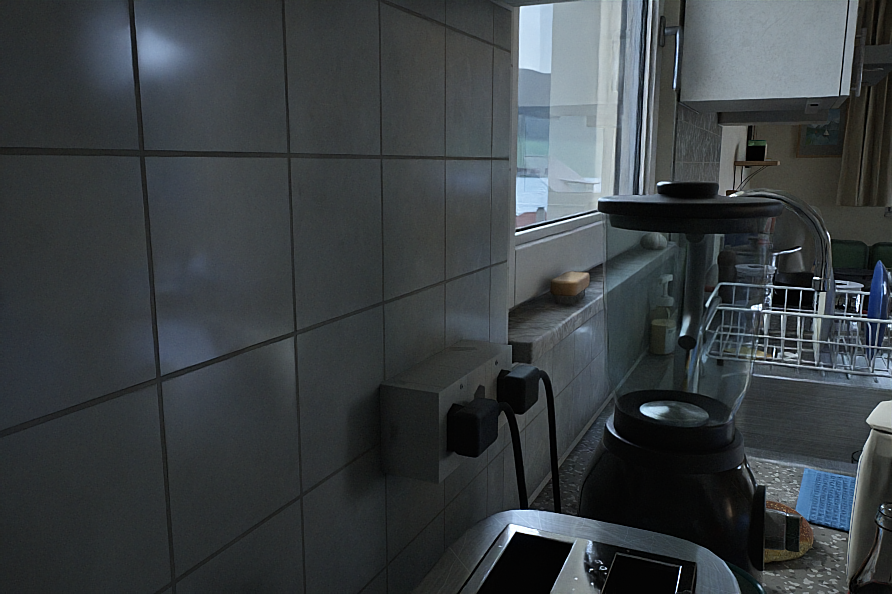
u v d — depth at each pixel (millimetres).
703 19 1636
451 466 515
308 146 408
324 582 459
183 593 346
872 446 647
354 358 471
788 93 1587
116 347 300
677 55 1581
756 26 1593
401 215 513
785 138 5112
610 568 369
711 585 355
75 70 273
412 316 541
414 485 567
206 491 355
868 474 651
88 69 277
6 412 259
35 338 266
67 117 271
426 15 523
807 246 2633
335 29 422
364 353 482
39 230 265
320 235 425
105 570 304
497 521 418
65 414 280
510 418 576
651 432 601
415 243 536
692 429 590
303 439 426
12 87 251
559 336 833
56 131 267
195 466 347
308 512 437
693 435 591
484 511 716
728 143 3202
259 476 392
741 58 1616
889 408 683
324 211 427
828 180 5040
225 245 353
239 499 378
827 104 1764
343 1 427
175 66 316
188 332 336
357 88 448
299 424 421
